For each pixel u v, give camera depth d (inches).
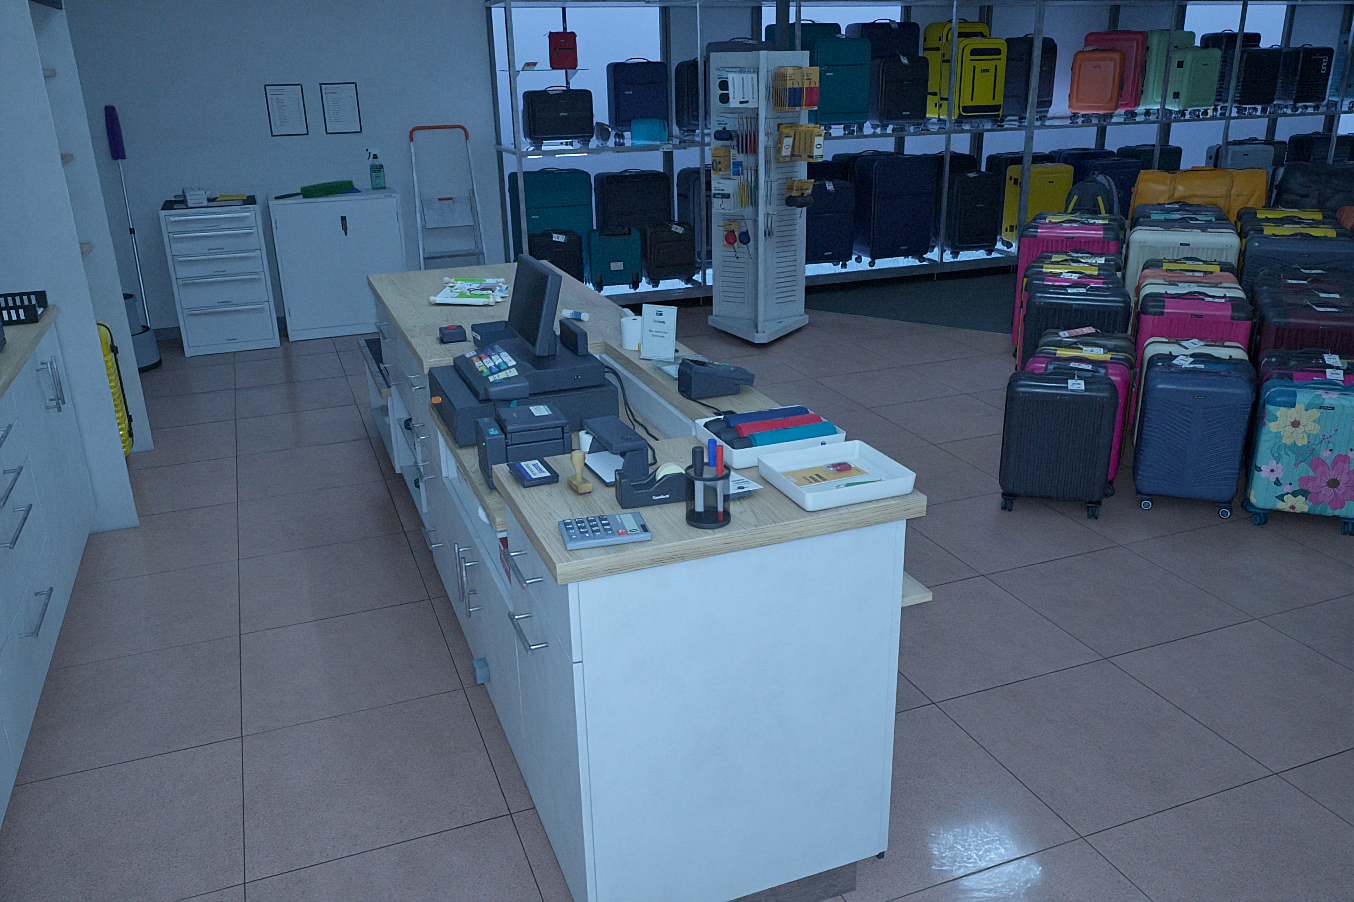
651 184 303.81
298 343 276.44
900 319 288.85
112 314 192.03
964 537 159.06
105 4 255.02
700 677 78.22
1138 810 101.52
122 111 263.16
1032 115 326.05
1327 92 402.46
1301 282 198.55
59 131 180.36
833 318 291.47
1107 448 159.55
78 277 154.45
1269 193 274.56
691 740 79.75
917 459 189.76
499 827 100.94
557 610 76.07
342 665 128.55
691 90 302.44
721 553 75.03
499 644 102.89
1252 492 159.64
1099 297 191.50
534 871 95.39
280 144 278.34
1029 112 325.31
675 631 76.13
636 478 83.68
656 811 80.66
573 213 297.76
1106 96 337.99
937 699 119.50
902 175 316.41
